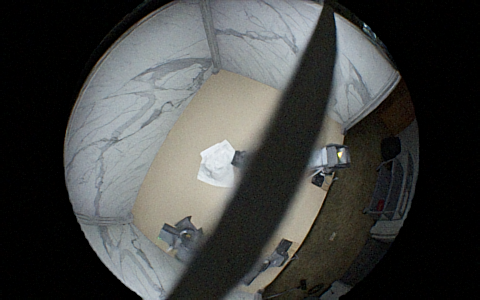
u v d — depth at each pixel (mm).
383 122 1715
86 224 268
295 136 83
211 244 69
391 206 906
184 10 419
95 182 433
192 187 849
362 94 576
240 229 71
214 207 817
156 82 621
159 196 837
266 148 81
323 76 95
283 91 91
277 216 72
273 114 87
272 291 1181
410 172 651
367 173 1528
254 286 658
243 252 67
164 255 690
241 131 927
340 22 283
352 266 1124
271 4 387
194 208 817
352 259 1182
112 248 357
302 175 77
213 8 506
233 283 61
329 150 464
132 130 620
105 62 257
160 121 810
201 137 926
